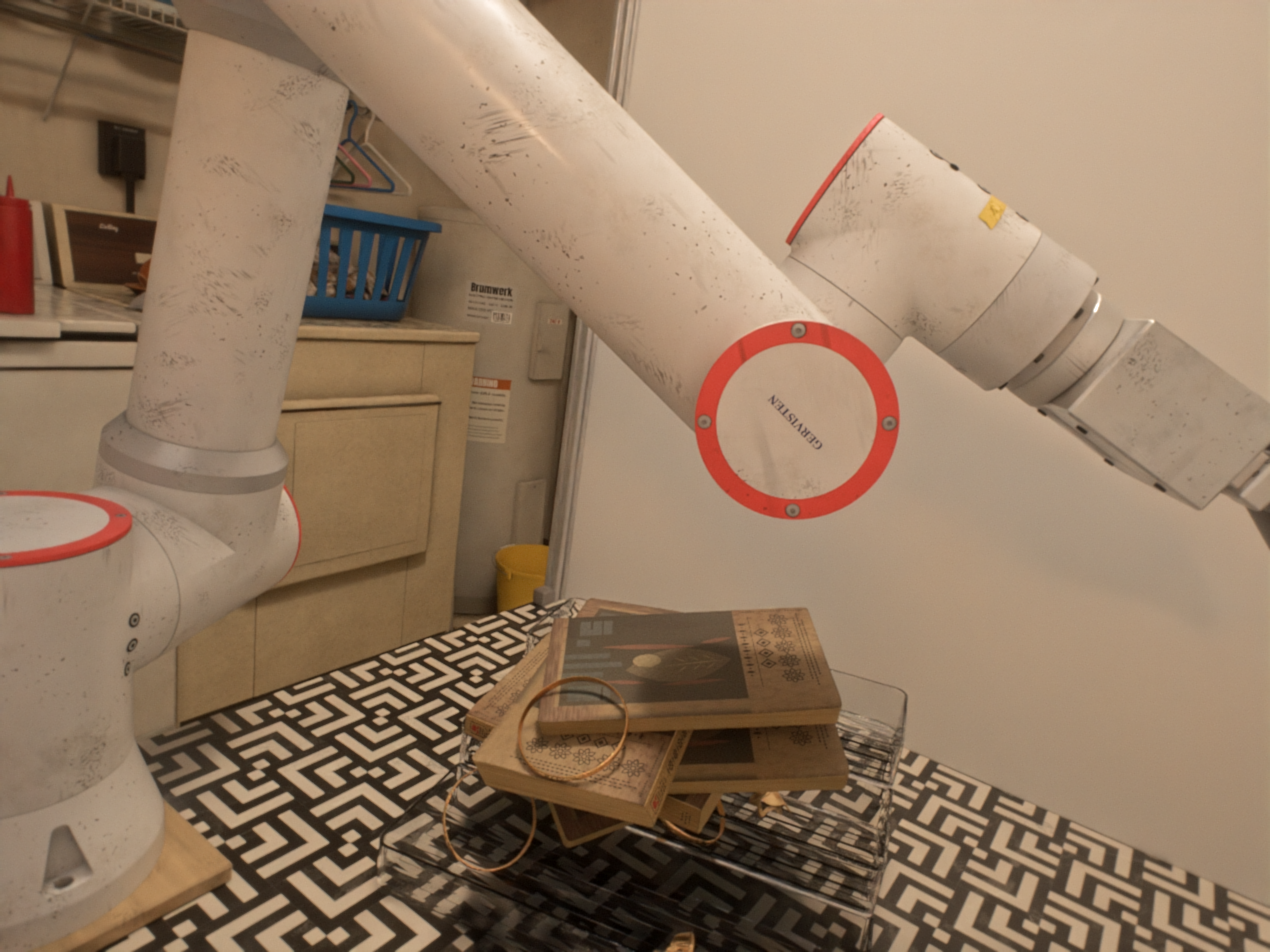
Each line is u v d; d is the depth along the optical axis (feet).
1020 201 2.165
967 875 1.981
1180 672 2.075
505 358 8.064
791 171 2.523
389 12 1.020
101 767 1.473
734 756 1.574
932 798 2.279
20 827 1.372
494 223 1.118
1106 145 2.039
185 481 1.669
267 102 1.521
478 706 1.822
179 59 5.899
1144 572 2.096
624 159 1.047
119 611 1.457
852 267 1.331
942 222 1.293
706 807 1.547
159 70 6.597
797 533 2.650
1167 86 1.954
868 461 1.041
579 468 3.134
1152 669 2.110
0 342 4.026
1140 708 2.136
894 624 2.496
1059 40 2.072
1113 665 2.162
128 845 1.521
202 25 1.476
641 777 1.474
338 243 6.989
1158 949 1.827
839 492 1.054
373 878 1.707
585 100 1.053
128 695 1.533
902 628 2.483
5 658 1.296
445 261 7.875
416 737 2.217
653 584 3.011
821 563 2.613
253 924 1.553
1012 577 2.283
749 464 1.062
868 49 2.348
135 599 1.502
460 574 8.546
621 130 1.063
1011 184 2.173
